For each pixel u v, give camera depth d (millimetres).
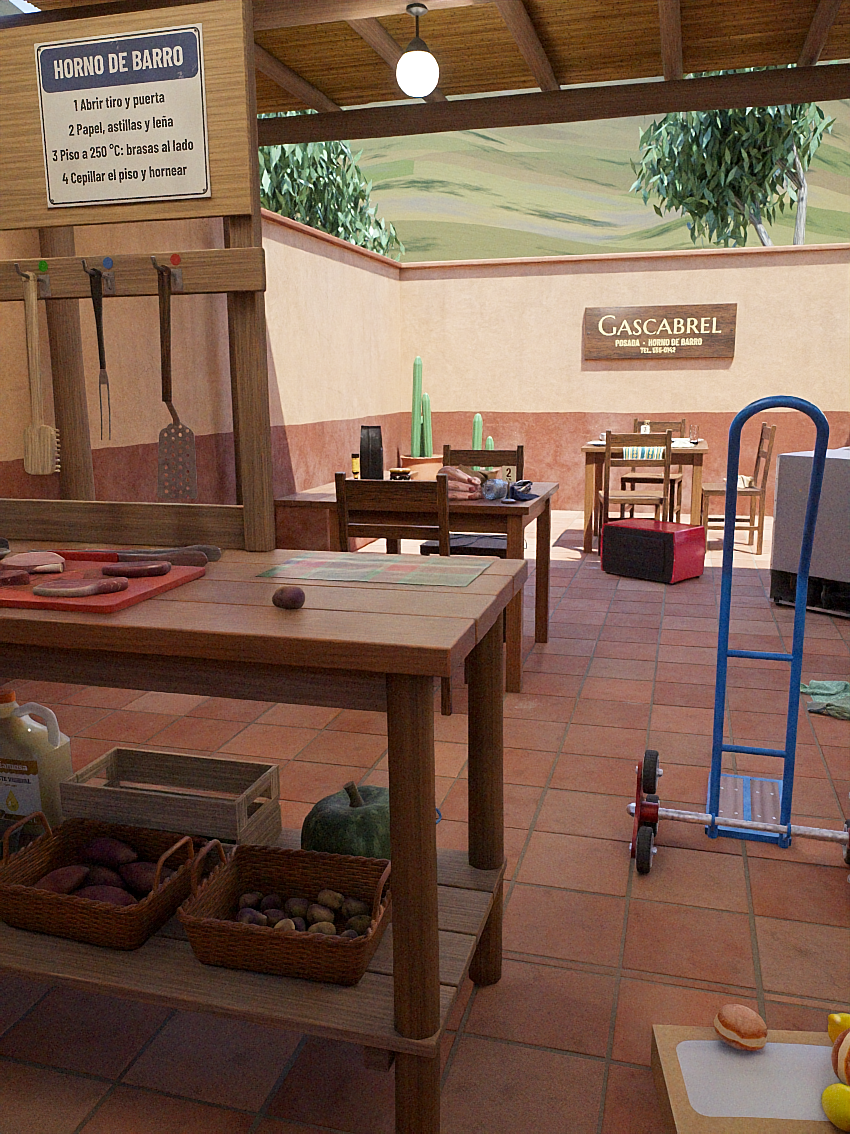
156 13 1716
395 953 1368
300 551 1894
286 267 6325
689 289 8084
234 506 1910
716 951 2010
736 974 1932
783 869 2342
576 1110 1577
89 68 1767
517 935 2076
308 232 6568
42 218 1860
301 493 6597
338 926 1656
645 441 5918
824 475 4700
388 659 1230
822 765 2966
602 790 2801
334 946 1461
